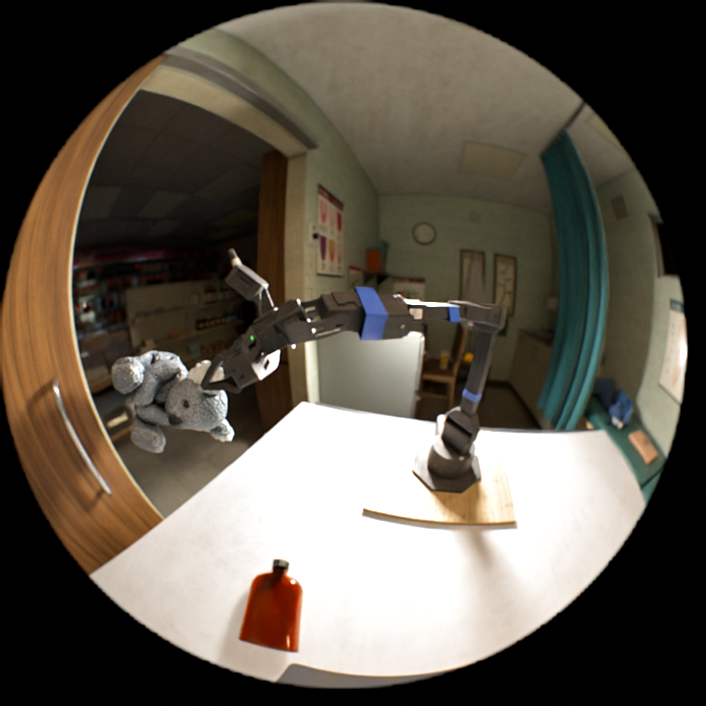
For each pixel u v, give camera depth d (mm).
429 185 1999
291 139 728
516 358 2289
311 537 328
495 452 512
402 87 560
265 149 1568
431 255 2483
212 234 4548
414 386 1156
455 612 108
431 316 316
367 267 2067
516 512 293
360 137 1210
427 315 313
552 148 469
